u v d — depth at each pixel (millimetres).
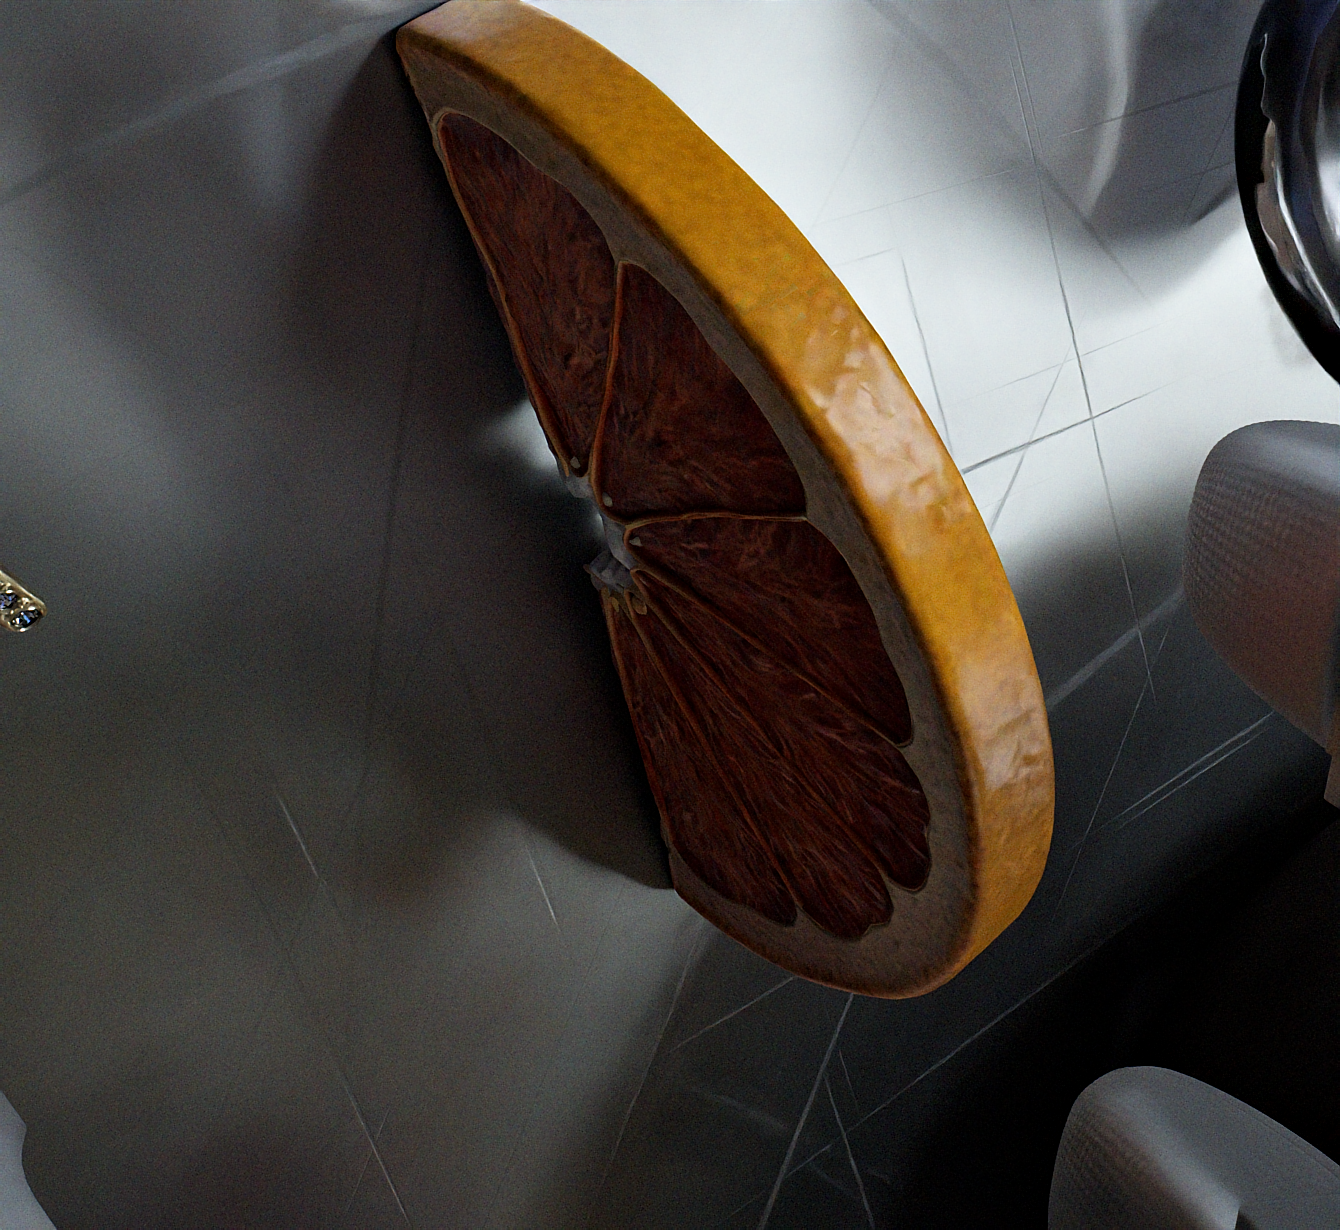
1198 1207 176
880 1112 252
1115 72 241
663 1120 228
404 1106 204
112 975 180
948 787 168
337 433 183
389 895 198
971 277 232
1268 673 177
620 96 167
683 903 223
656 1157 229
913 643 161
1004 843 170
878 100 217
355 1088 200
